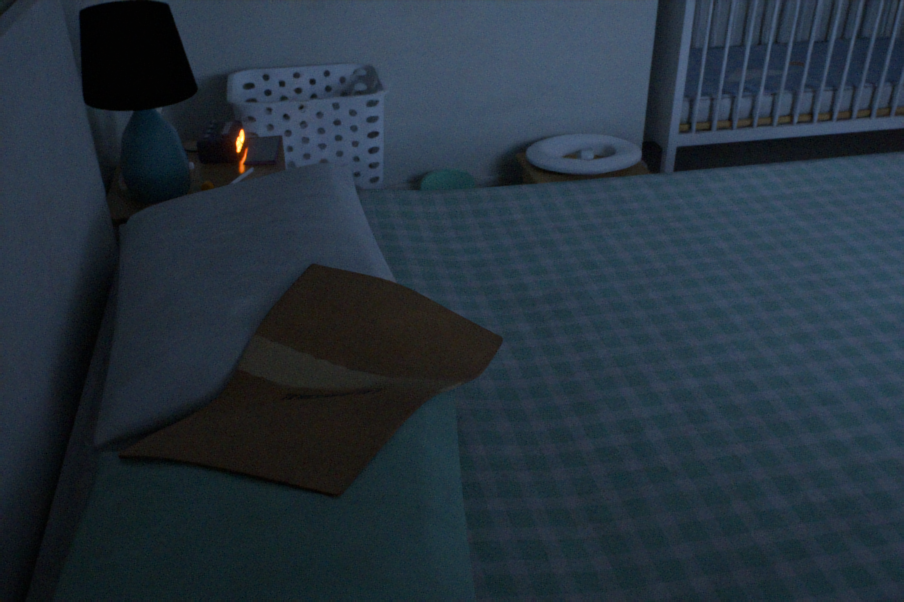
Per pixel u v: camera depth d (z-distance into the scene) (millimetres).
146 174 1670
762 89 2753
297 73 2527
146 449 897
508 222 1565
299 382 1035
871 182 1709
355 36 2507
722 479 988
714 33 3291
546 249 1477
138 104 1563
